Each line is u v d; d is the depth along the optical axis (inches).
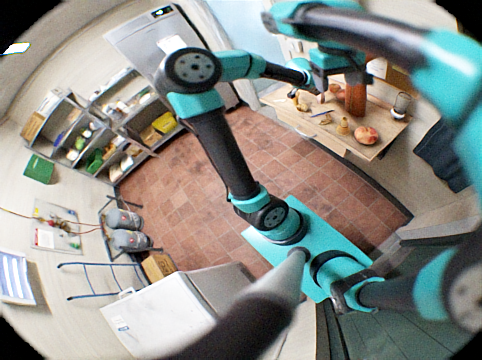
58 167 55.51
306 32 4.37
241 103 90.79
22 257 15.55
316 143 64.54
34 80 22.01
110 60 45.60
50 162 46.65
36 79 22.66
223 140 13.21
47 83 30.15
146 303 25.66
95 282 37.14
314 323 23.03
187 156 86.08
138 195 86.88
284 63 65.07
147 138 82.15
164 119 87.09
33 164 35.70
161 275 52.37
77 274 33.16
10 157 24.88
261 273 52.92
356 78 6.96
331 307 32.98
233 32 40.84
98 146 80.46
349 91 21.94
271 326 2.47
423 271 3.73
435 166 20.16
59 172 54.86
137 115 82.36
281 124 76.47
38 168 38.11
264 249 25.95
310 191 59.95
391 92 20.62
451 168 16.68
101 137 77.69
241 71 11.03
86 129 62.81
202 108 10.61
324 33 3.69
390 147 32.74
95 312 26.15
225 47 46.96
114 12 19.76
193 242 65.25
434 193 27.19
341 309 12.44
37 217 31.32
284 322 2.98
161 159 92.40
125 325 23.84
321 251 23.18
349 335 16.95
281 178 65.38
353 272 16.31
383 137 22.98
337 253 20.71
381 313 17.94
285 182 64.23
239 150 14.79
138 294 27.07
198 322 21.59
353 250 21.64
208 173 77.01
